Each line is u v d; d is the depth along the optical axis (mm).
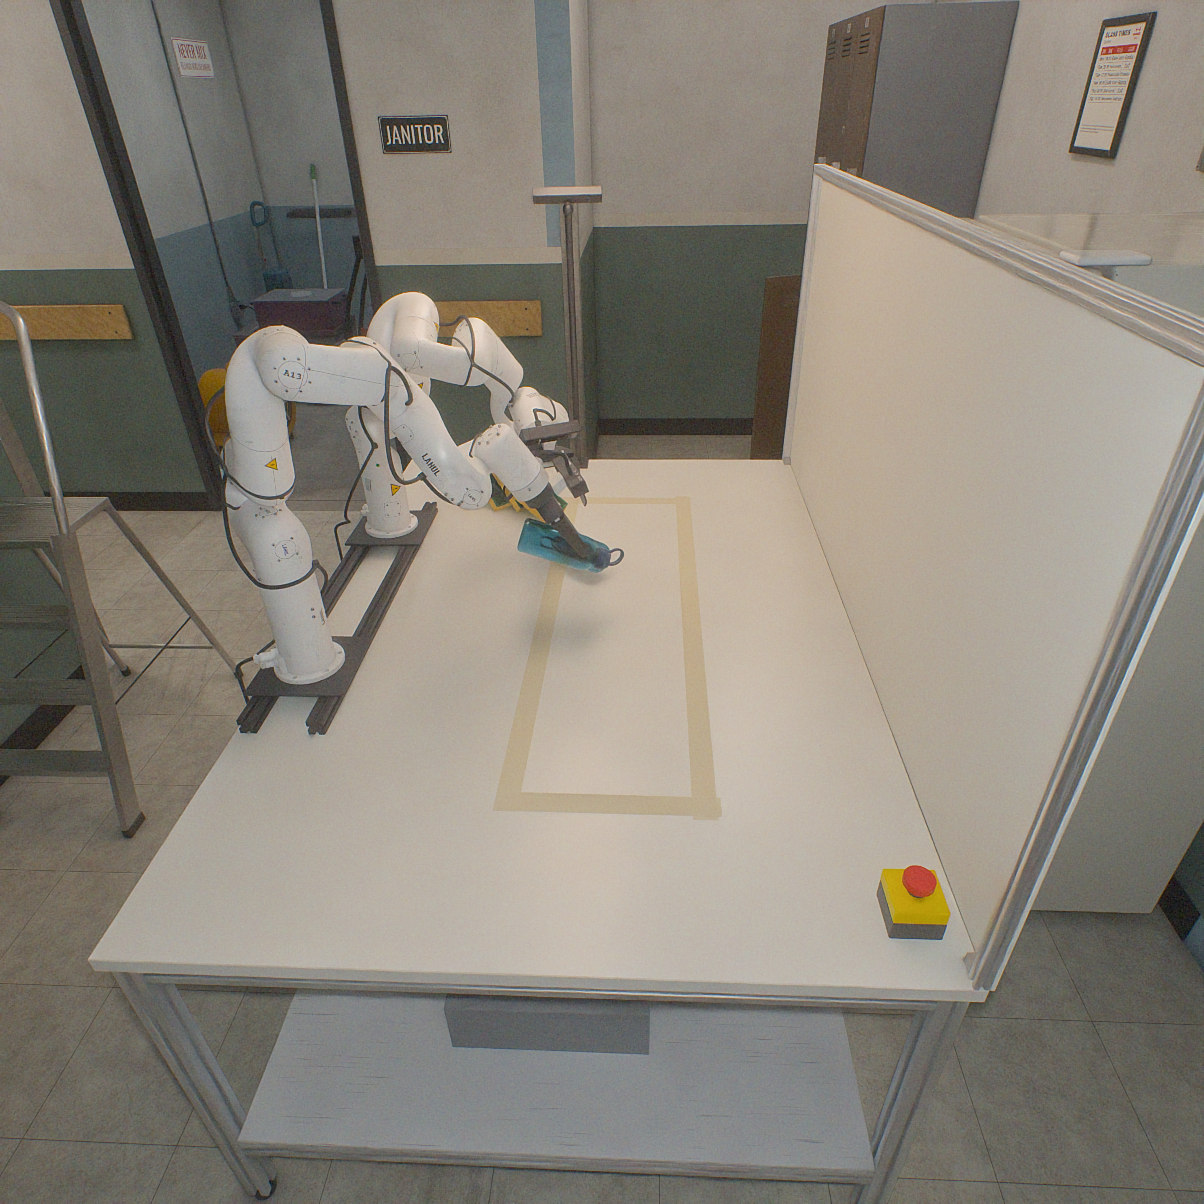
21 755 2122
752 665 1498
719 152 3771
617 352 4307
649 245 4007
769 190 3848
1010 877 859
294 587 1333
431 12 2718
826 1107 1318
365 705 1421
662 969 983
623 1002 1349
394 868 1119
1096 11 2198
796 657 1517
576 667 1504
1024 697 872
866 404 1510
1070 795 770
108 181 3047
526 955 1002
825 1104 1322
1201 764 1576
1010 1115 1513
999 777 932
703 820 1182
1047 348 830
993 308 960
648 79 3626
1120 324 702
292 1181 1443
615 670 1493
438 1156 1288
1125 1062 1590
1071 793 768
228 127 5396
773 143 3740
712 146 3759
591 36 3549
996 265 953
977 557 999
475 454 1394
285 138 5685
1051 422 820
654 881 1092
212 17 5186
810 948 1003
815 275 1981
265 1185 1394
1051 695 815
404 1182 1439
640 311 4184
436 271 3177
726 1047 1404
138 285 3261
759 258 4016
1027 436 871
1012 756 899
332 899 1078
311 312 4865
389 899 1076
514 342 3316
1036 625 847
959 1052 1613
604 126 3735
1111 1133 1483
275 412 1207
